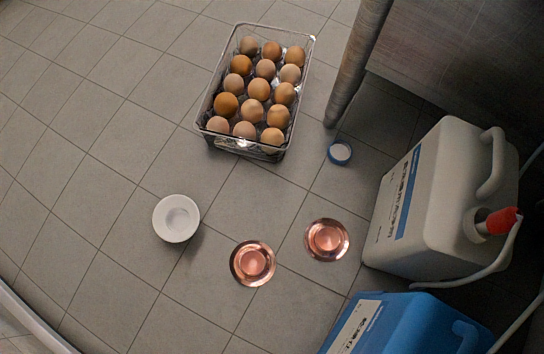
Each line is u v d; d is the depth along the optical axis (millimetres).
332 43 757
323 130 672
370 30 395
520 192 647
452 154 383
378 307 403
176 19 766
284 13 786
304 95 699
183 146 645
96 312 522
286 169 638
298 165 642
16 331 393
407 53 458
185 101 681
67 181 606
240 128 585
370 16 373
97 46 731
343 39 764
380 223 535
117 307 530
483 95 440
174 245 577
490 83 412
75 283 537
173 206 563
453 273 421
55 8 790
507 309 552
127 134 649
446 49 410
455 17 357
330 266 578
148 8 781
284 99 627
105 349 499
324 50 747
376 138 672
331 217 609
